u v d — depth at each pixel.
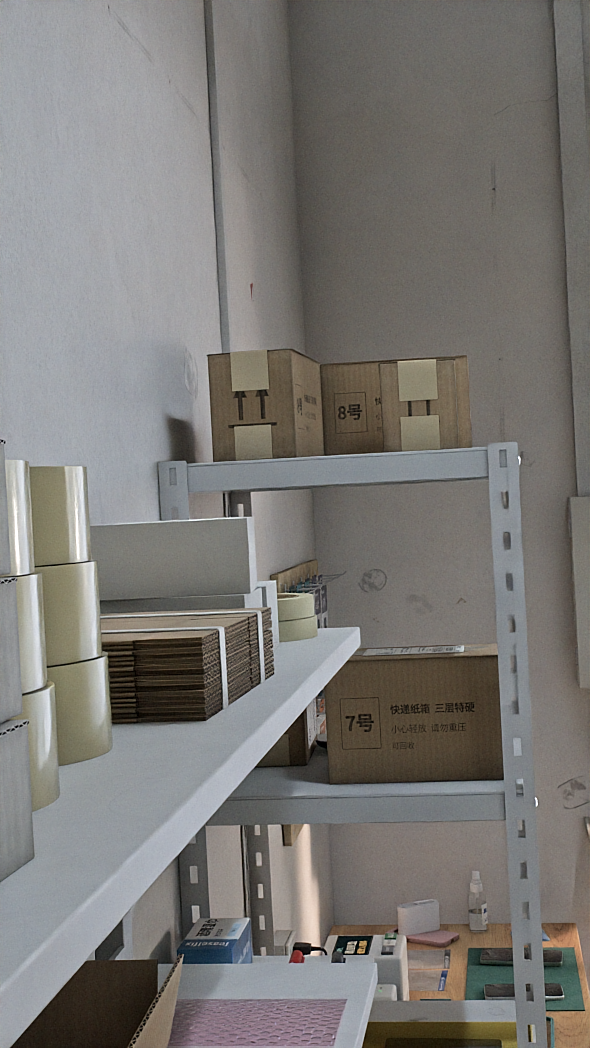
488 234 3.201
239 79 2.536
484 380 3.208
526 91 3.183
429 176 3.217
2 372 1.223
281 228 2.973
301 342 3.202
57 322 1.387
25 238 1.303
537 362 3.191
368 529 3.250
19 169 1.296
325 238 3.252
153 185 1.825
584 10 3.162
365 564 3.253
